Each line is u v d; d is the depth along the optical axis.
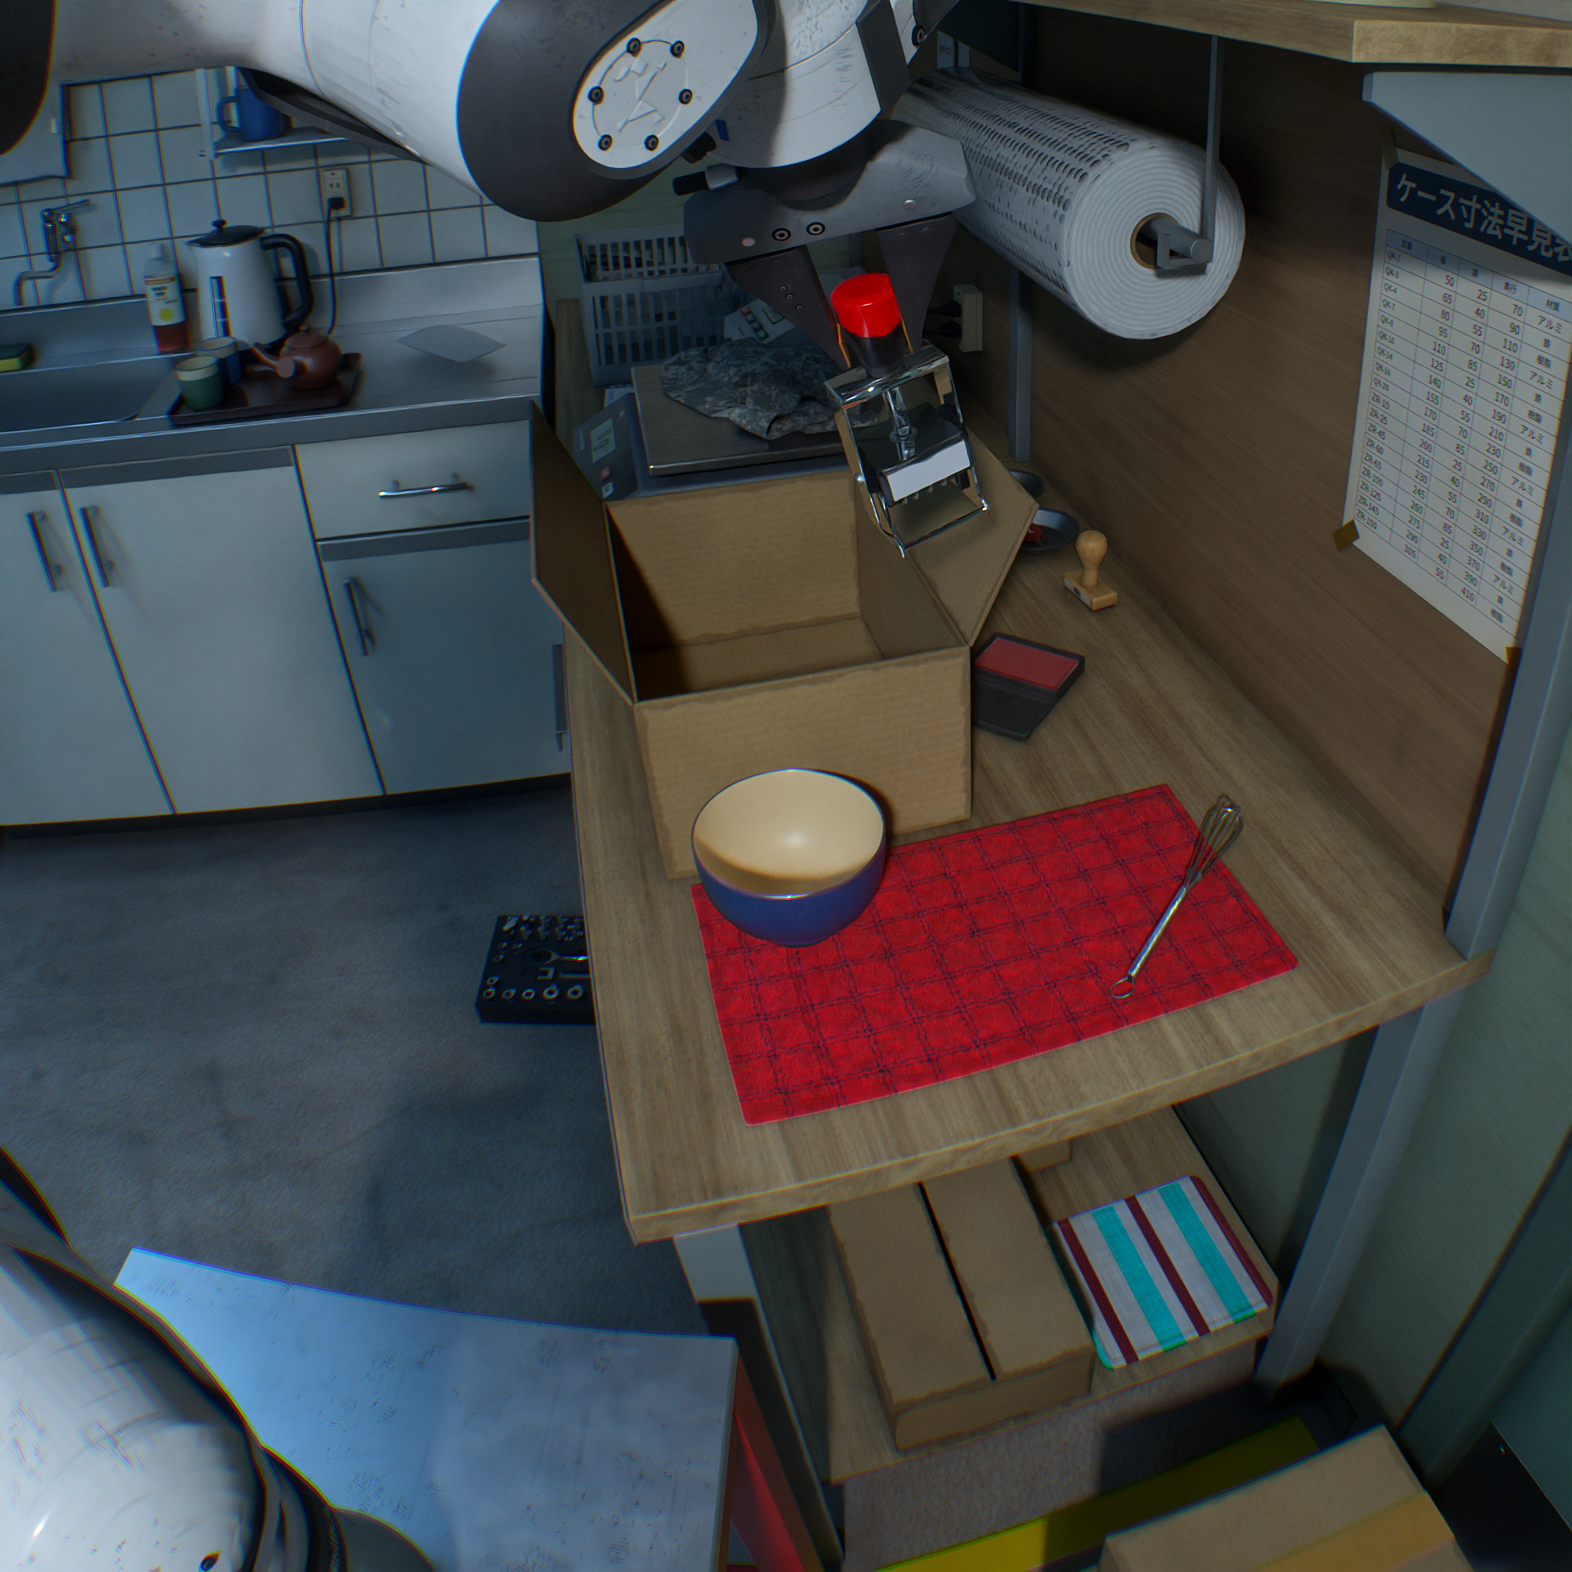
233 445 1.555
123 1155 1.119
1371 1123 0.795
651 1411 0.469
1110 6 0.678
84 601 1.529
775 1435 0.670
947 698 0.846
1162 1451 0.934
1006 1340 0.866
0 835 1.625
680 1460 0.443
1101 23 1.196
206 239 1.718
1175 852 0.850
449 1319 0.502
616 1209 1.207
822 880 0.797
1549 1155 0.680
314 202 1.935
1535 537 0.683
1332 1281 0.874
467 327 1.994
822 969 0.731
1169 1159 1.178
